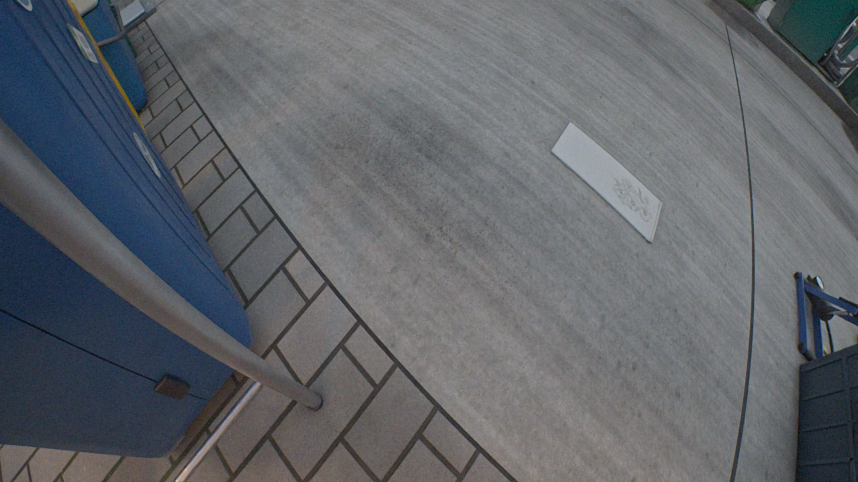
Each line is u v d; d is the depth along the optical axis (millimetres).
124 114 363
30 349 152
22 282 135
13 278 128
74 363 196
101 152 196
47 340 165
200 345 197
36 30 140
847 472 303
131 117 421
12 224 119
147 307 141
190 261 337
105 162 196
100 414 241
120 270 118
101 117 238
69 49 210
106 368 234
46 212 75
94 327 208
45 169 75
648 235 697
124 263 121
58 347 177
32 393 160
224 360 230
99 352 221
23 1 126
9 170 59
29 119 114
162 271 270
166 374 322
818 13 1449
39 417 171
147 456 347
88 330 203
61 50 178
